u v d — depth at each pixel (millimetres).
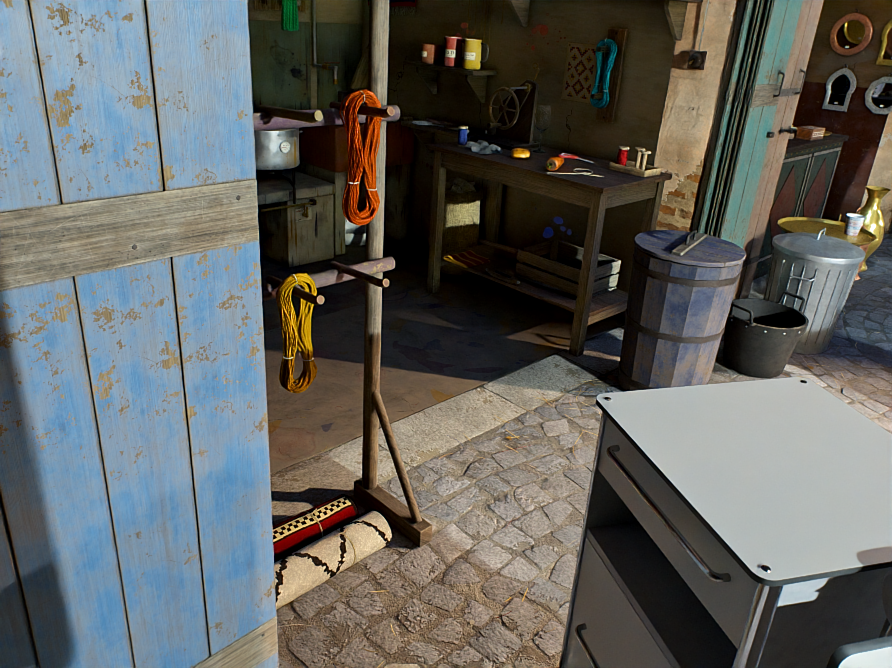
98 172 891
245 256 1080
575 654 1429
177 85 925
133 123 902
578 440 2749
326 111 1695
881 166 5711
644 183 3261
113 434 1021
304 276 1703
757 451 1114
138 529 1104
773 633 927
